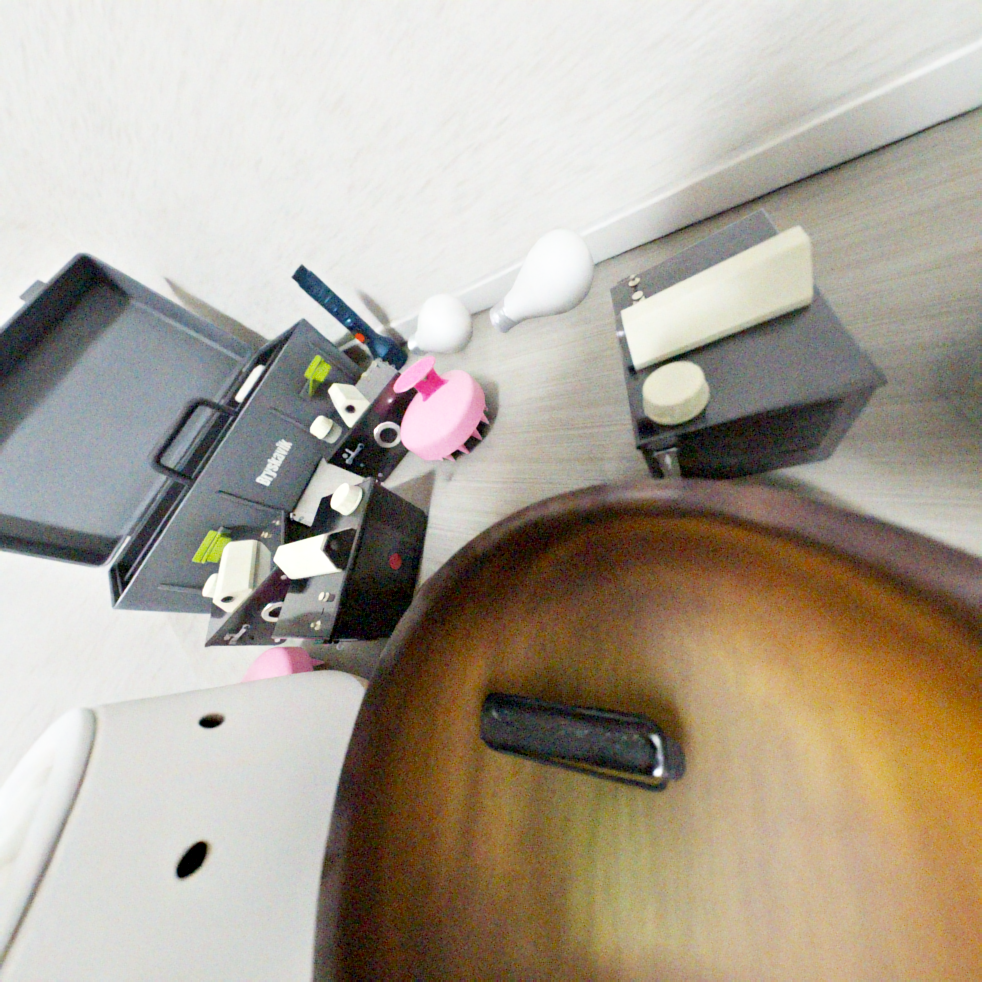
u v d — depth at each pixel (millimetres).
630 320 129
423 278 374
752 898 92
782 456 129
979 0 147
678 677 122
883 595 75
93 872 83
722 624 114
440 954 100
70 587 507
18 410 415
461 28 197
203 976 91
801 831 92
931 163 166
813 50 170
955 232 147
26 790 105
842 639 89
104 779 93
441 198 289
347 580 194
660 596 127
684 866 102
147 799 96
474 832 122
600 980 97
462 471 270
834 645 91
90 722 105
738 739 107
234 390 512
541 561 137
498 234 304
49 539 426
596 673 137
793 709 100
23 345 411
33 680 484
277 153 293
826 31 164
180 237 422
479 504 242
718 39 175
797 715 99
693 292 117
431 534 257
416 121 244
